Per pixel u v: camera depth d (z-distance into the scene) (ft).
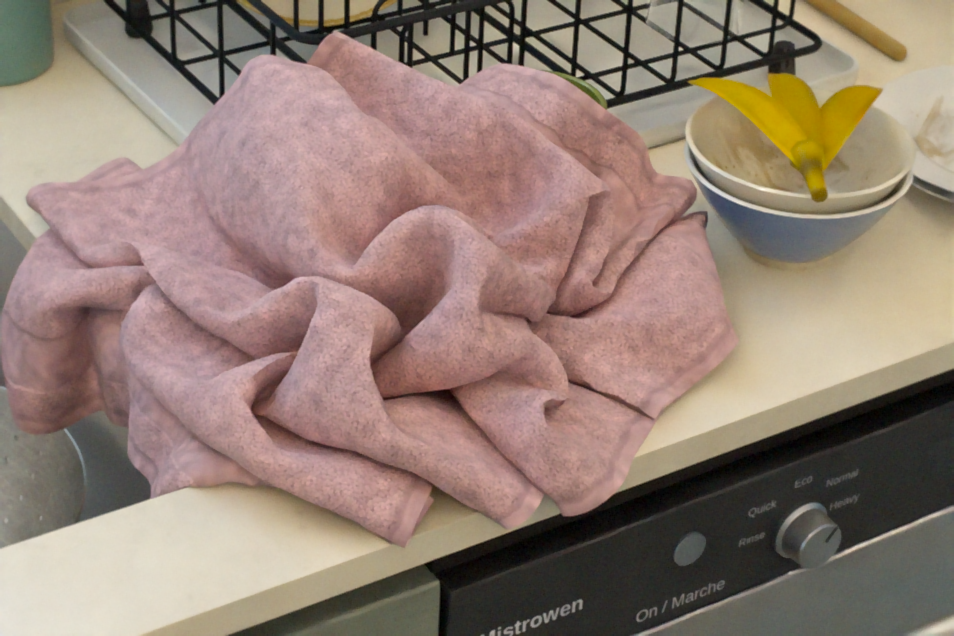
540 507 3.752
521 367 3.793
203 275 3.968
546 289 3.925
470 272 3.737
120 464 4.270
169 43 5.027
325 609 3.698
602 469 3.721
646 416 3.892
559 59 5.035
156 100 4.799
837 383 4.027
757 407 3.955
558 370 3.779
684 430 3.889
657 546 4.042
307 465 3.589
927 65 5.108
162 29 5.084
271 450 3.603
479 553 3.849
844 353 4.109
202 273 3.974
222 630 3.487
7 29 4.767
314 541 3.597
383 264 3.812
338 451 3.657
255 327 3.753
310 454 3.621
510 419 3.709
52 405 4.157
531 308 3.891
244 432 3.609
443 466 3.594
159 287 3.991
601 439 3.797
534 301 3.888
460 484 3.603
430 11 4.290
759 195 4.131
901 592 4.562
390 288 3.841
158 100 4.800
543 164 4.046
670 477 4.028
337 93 4.044
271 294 3.745
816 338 4.147
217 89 4.852
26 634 3.384
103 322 4.087
